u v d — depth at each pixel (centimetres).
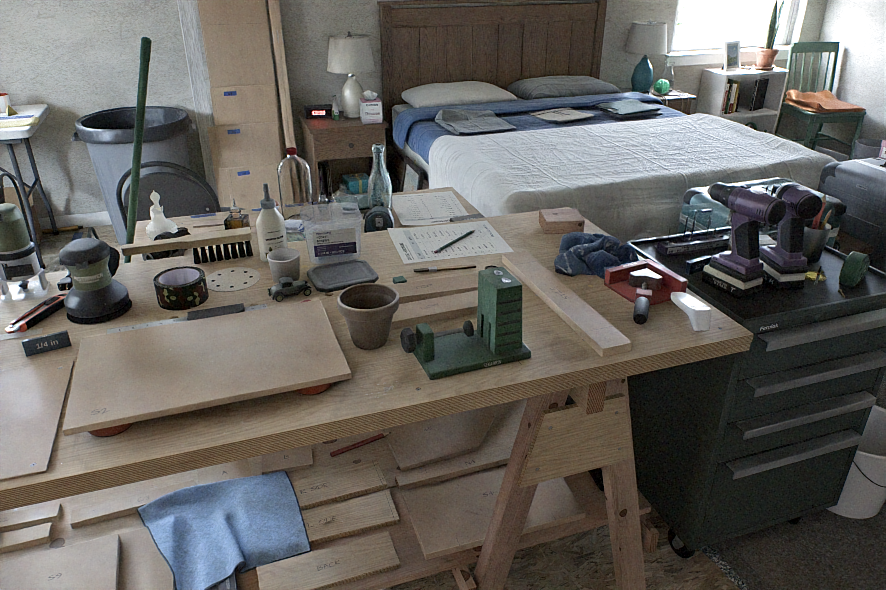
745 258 154.5
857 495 199.3
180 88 395.3
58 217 403.4
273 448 107.4
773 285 160.8
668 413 177.2
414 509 162.0
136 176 191.5
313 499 165.7
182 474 175.2
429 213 208.3
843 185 282.8
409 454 180.3
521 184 274.2
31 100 373.3
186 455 102.6
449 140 326.0
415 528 157.2
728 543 195.8
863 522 203.0
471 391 116.1
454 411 116.5
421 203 216.2
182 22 370.7
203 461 104.2
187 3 368.6
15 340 130.6
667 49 489.7
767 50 490.3
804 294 159.0
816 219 174.4
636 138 336.7
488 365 122.2
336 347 121.5
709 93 502.5
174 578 144.6
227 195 398.1
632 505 155.5
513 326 122.4
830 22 517.4
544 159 304.7
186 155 376.6
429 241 173.8
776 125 518.2
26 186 360.4
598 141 331.9
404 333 118.9
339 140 390.7
